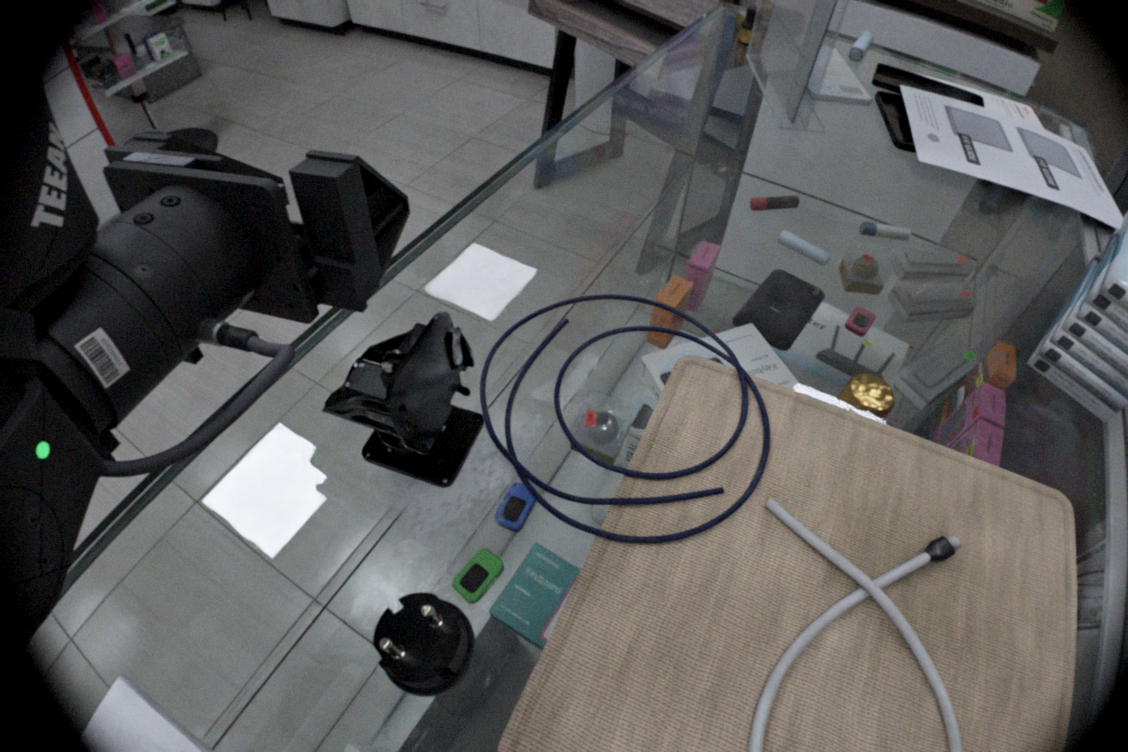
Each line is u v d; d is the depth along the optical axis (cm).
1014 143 63.1
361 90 270.4
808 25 58.4
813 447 35.9
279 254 22.9
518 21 260.5
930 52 109.4
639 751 25.1
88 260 17.5
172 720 24.0
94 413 17.1
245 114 255.7
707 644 28.2
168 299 19.3
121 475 17.8
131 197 22.7
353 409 29.5
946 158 59.1
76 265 15.5
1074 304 39.5
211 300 21.3
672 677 27.2
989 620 28.9
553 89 190.2
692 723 25.9
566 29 153.2
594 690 26.7
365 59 295.1
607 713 26.1
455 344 27.7
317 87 273.2
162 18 263.8
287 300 24.9
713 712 26.2
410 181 219.4
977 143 62.1
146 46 192.6
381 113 254.8
